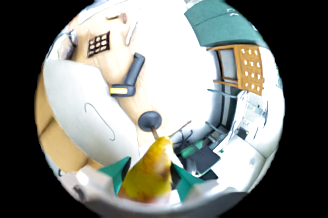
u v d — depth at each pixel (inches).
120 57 8.87
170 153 3.01
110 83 9.79
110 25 5.57
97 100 5.58
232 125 40.29
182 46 38.03
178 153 76.26
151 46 9.57
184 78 46.58
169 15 25.50
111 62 8.68
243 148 39.83
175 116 15.62
